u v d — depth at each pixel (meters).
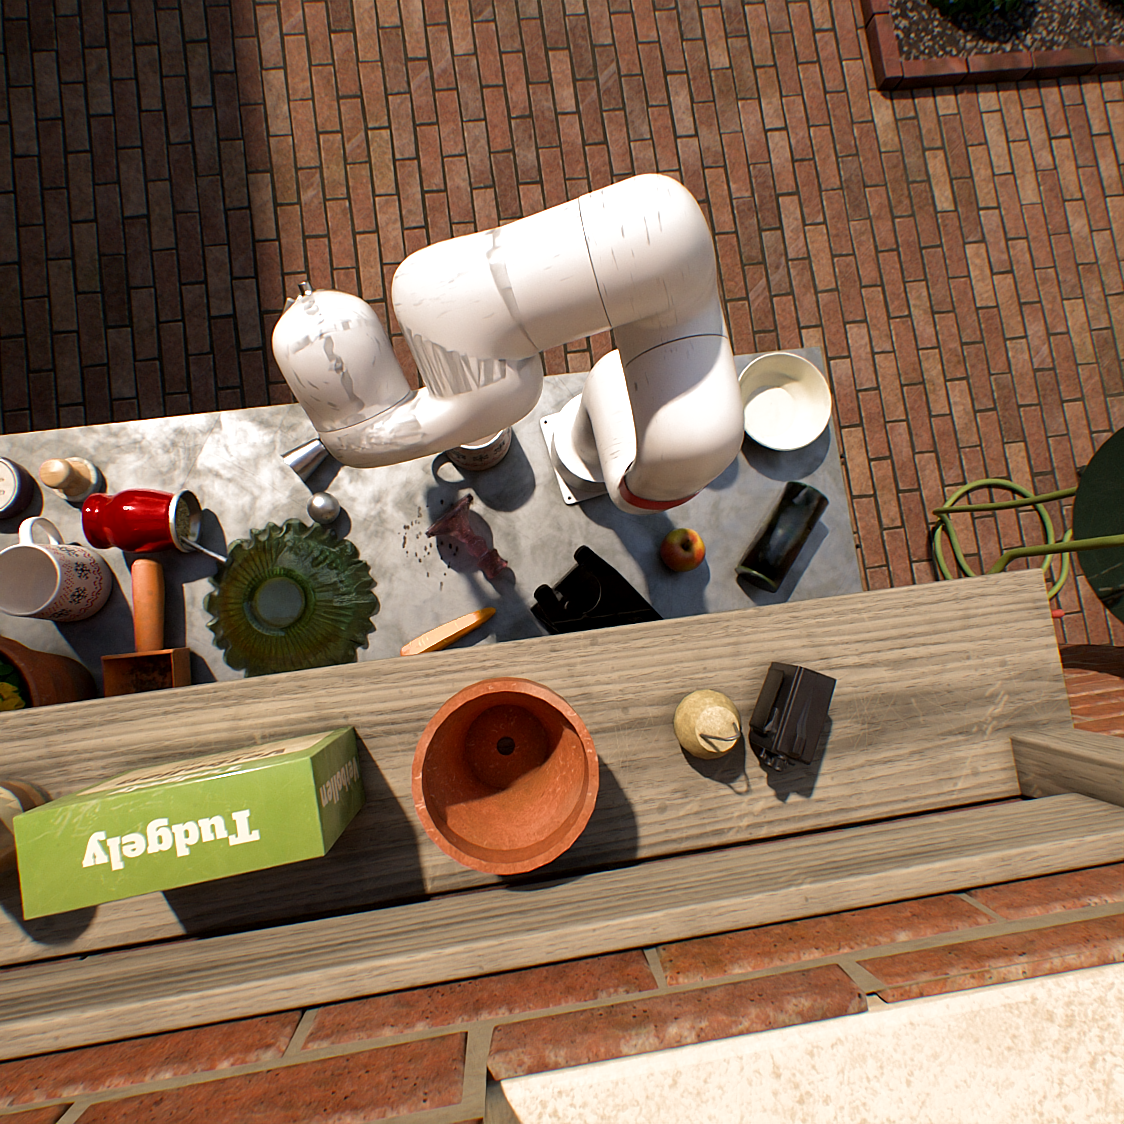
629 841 0.561
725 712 0.519
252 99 1.845
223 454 0.896
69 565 0.795
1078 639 1.853
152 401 1.748
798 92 1.958
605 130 1.908
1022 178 1.979
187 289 1.782
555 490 0.921
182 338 1.770
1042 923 0.399
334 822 0.456
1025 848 0.442
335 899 0.541
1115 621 1.865
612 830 0.560
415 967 0.409
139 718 0.544
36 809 0.427
